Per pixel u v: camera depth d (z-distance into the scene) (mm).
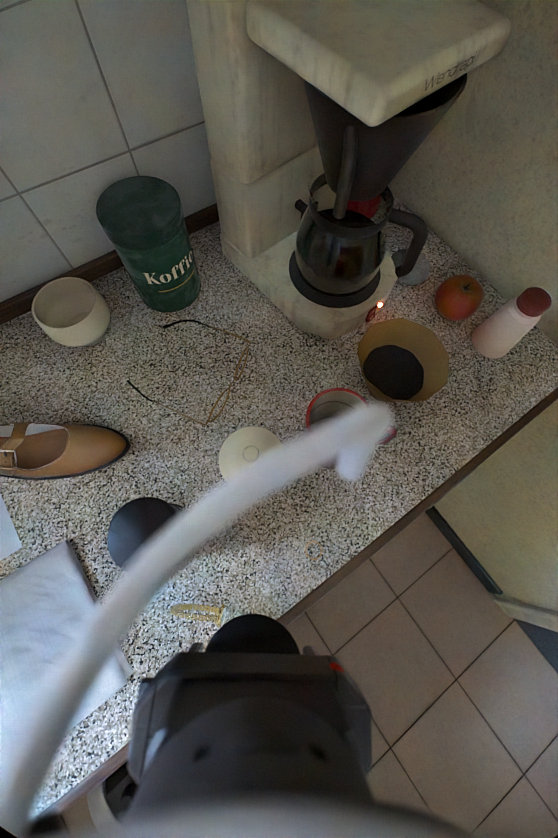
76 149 422
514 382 527
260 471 65
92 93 390
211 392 502
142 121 440
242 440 462
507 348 515
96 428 446
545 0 372
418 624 1199
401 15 273
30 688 369
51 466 426
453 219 608
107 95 399
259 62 321
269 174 431
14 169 402
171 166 505
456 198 583
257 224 479
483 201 549
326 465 447
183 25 391
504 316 480
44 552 419
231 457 454
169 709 146
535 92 428
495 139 490
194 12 307
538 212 494
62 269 529
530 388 524
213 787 88
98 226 510
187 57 416
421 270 566
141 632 394
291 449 66
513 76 438
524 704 1131
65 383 498
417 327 454
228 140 382
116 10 350
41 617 392
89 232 509
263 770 91
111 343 524
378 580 1244
